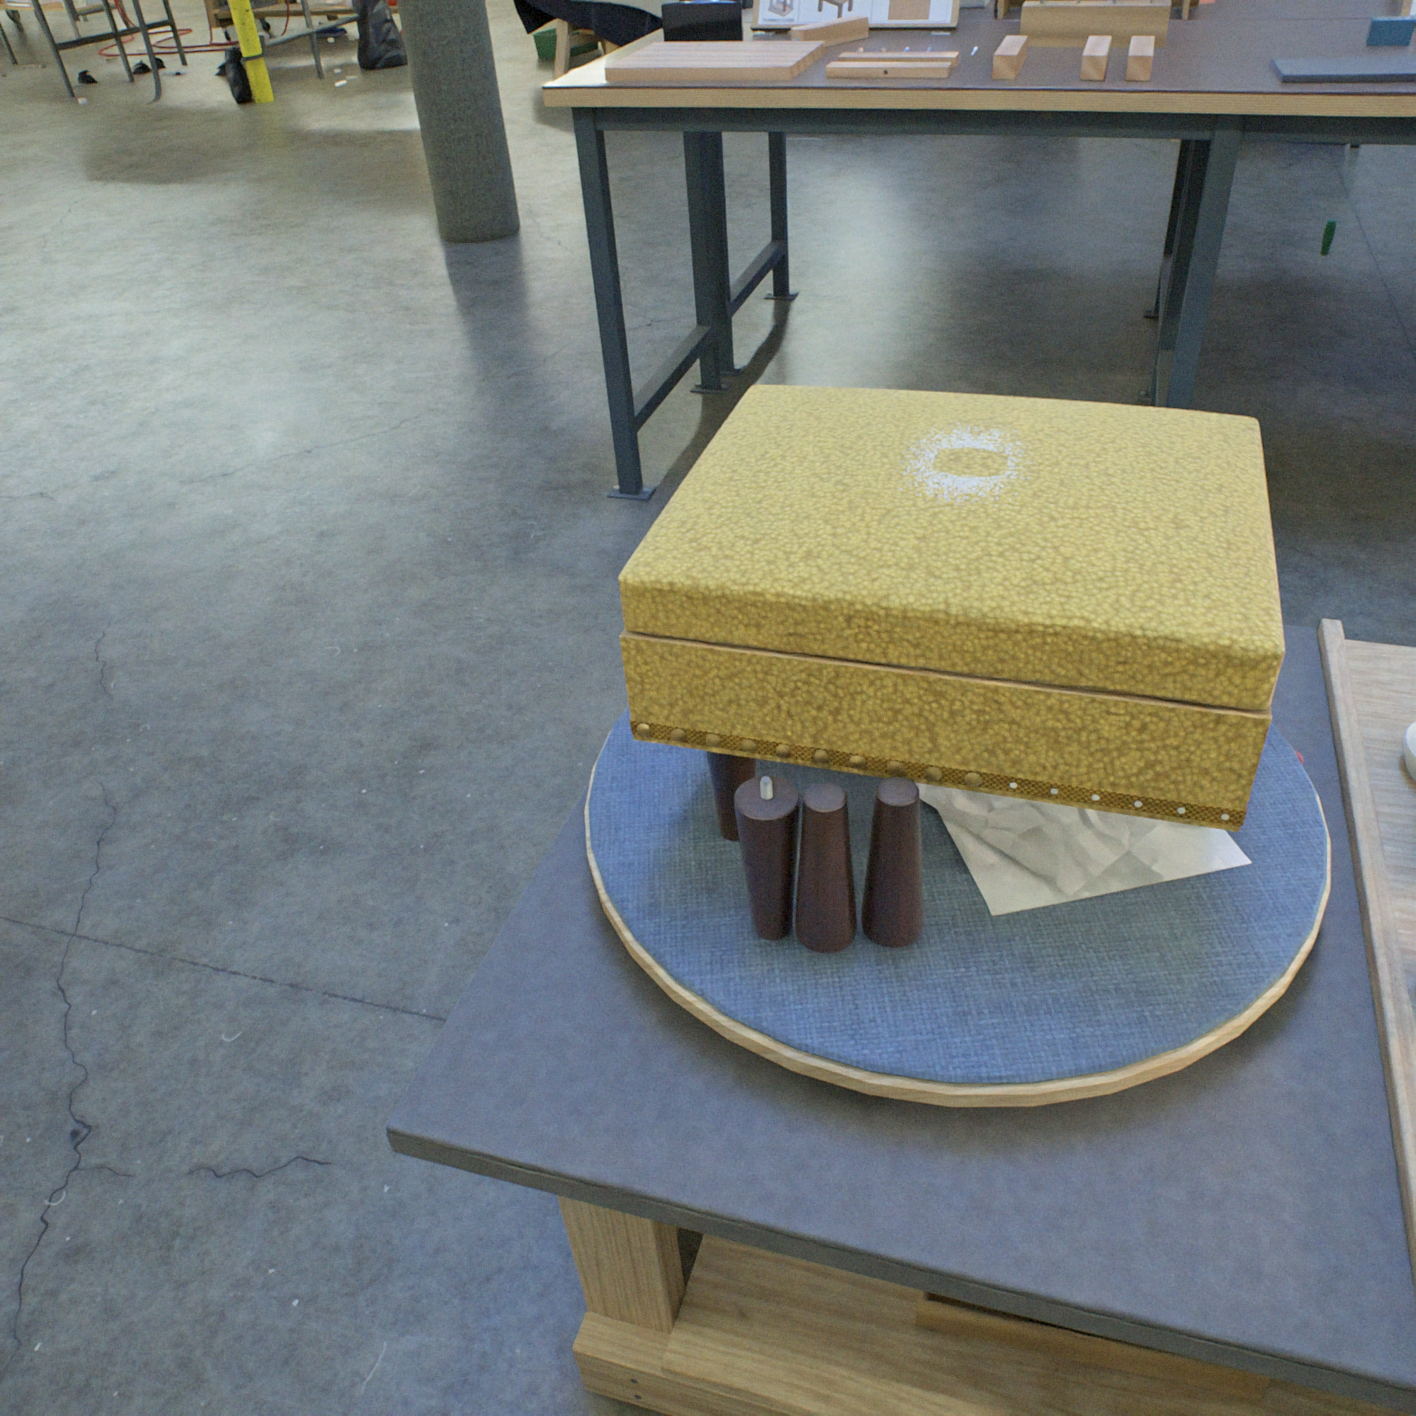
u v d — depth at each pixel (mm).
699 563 740
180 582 2517
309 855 1828
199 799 1947
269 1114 1462
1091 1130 771
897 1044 762
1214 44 2221
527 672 2191
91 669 2269
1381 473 2641
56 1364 1230
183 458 3019
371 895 1753
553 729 2050
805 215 4497
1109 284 3715
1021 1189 741
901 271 3917
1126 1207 728
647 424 3051
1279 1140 758
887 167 5011
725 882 883
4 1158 1427
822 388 949
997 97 1990
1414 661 1169
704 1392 1057
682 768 991
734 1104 799
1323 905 849
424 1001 1590
